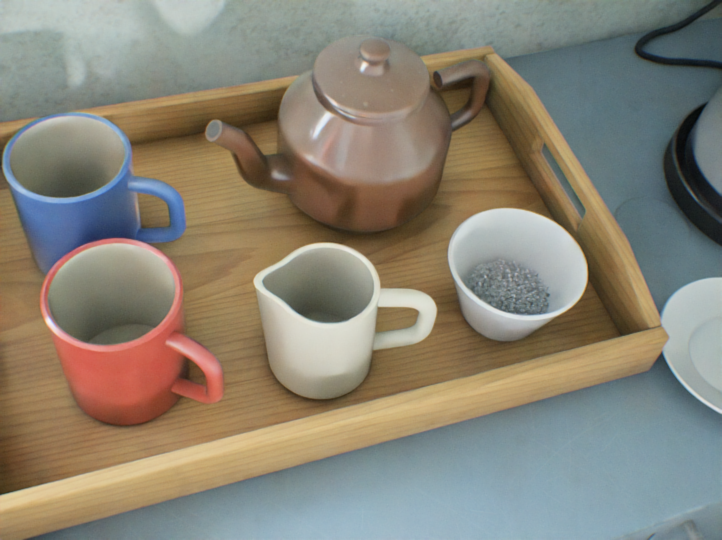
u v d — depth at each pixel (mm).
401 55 642
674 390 652
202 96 721
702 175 737
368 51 610
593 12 874
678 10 917
